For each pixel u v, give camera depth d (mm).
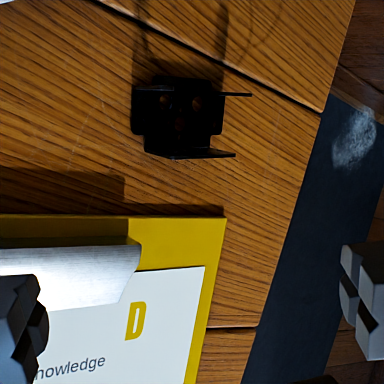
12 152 189
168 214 248
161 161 237
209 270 270
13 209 195
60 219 205
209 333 290
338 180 1635
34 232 198
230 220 278
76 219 210
